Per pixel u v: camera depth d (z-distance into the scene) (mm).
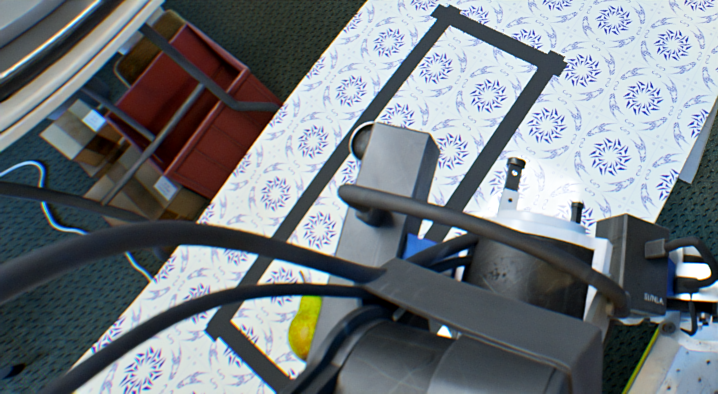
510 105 735
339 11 1724
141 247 113
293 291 149
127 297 1214
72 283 1238
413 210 188
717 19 796
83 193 1380
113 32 813
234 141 1366
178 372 540
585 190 668
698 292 389
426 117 729
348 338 154
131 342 97
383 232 227
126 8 831
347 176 684
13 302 1222
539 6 821
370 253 222
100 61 807
